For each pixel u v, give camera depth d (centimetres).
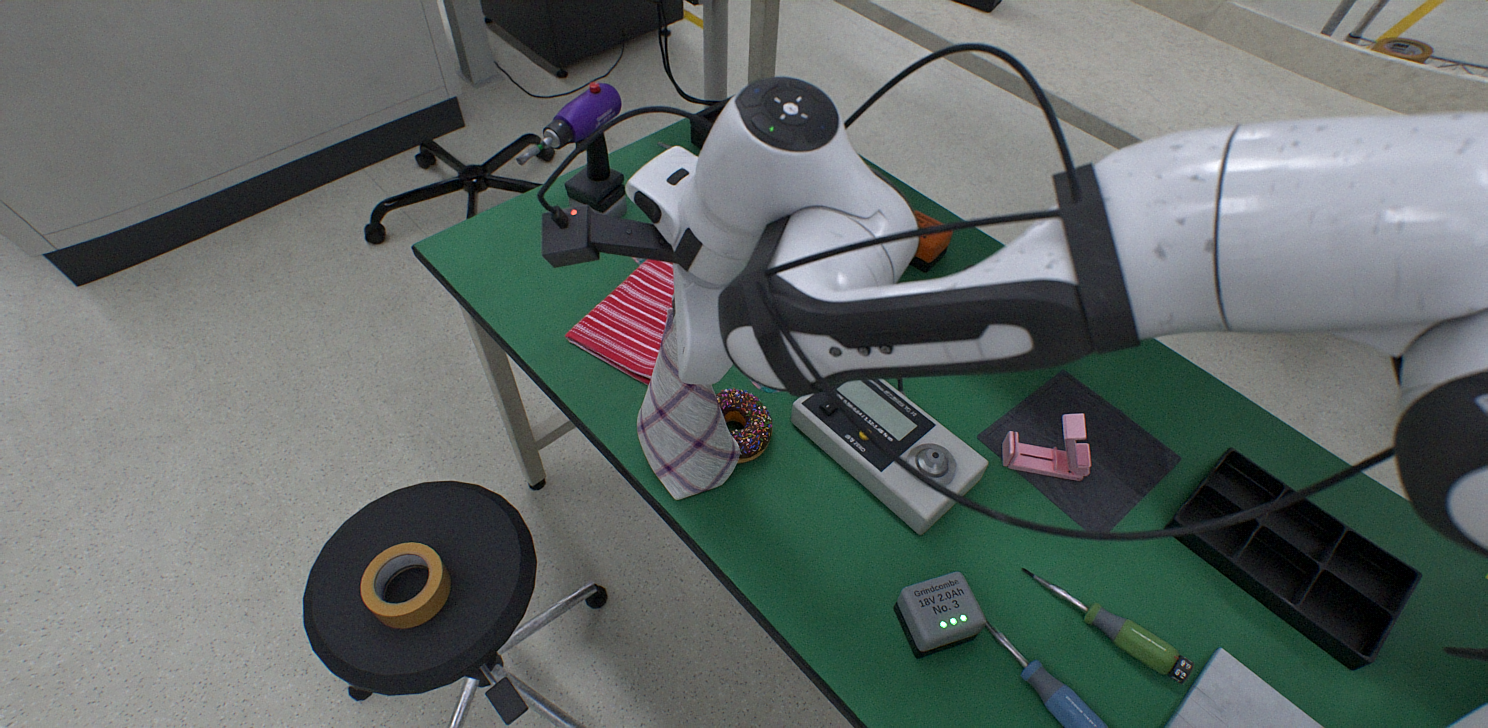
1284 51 82.3
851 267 52.4
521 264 122.7
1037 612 90.2
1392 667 87.9
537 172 256.4
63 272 211.7
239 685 151.6
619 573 169.6
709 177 55.3
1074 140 280.8
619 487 183.0
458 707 141.4
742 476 99.8
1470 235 32.0
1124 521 98.2
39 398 192.3
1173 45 84.9
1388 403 209.3
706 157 55.1
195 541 170.0
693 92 290.4
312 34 218.0
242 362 201.8
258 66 213.3
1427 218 32.5
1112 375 113.3
